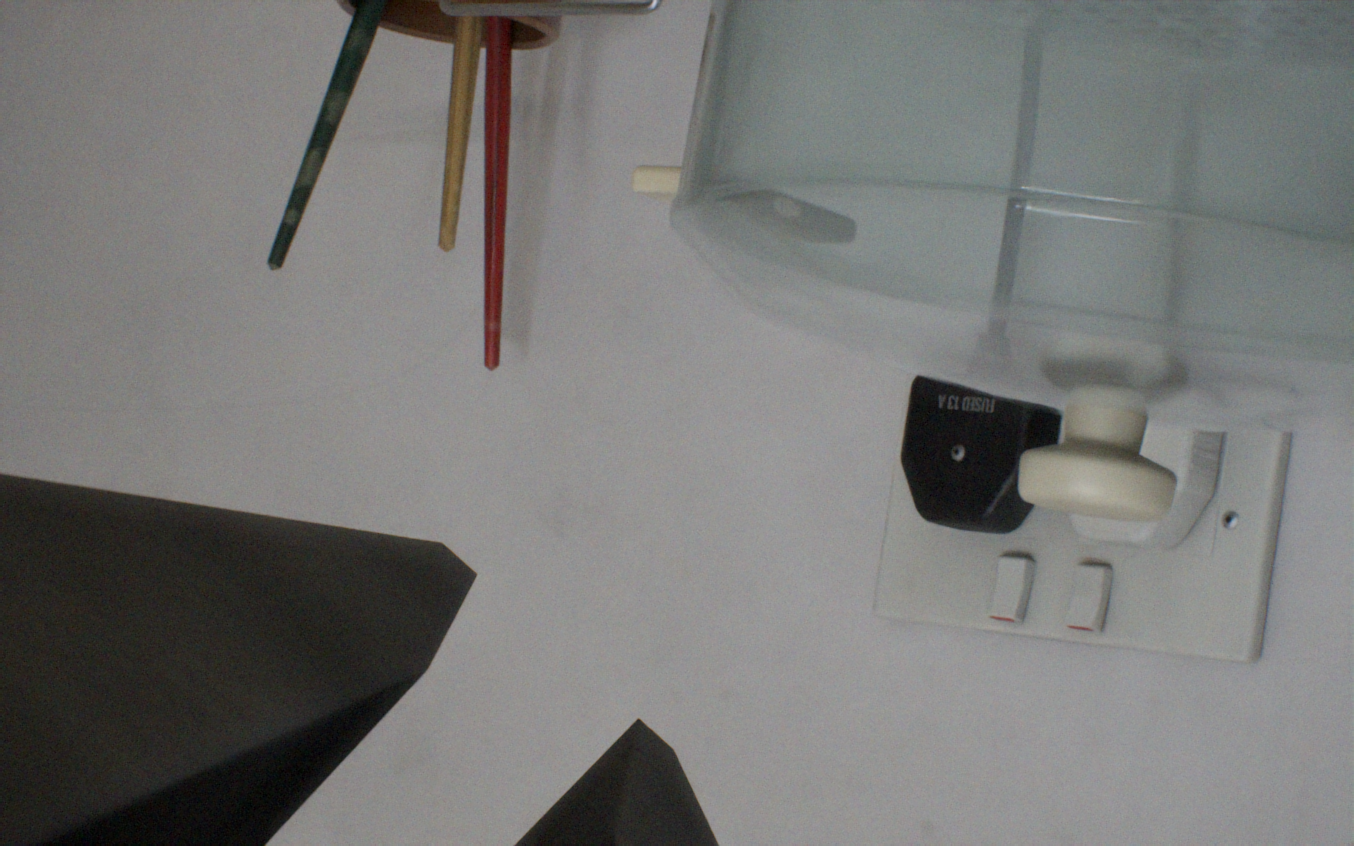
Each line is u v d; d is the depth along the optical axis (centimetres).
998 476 120.7
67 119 156.6
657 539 133.1
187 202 151.2
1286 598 117.0
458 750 137.2
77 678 7.9
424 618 10.9
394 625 10.5
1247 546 117.1
